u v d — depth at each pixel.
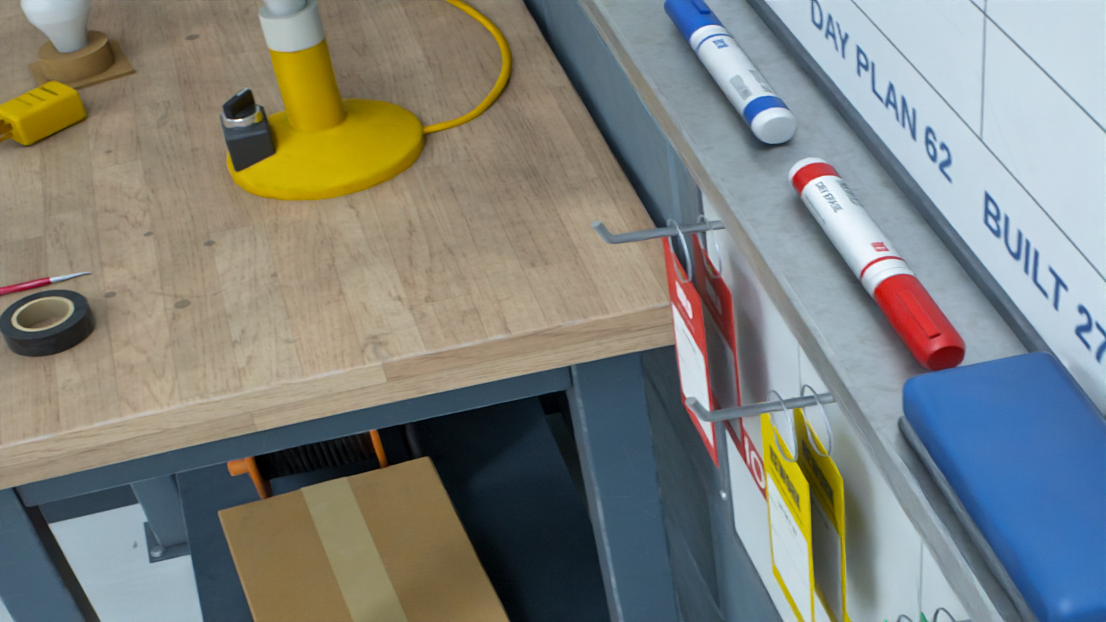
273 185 1.362
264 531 1.859
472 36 1.538
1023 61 0.548
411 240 1.318
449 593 1.783
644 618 1.573
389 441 2.180
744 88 0.727
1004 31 0.554
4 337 1.247
